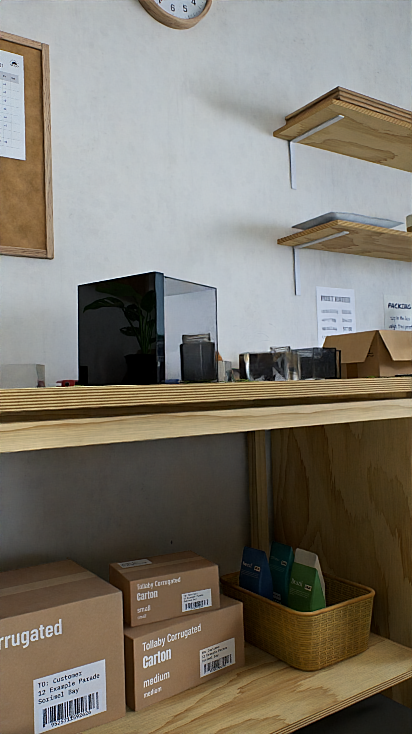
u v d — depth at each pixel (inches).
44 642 45.93
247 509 81.81
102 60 73.17
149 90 76.62
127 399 40.15
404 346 74.24
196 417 43.93
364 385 52.93
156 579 53.72
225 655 56.01
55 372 67.92
